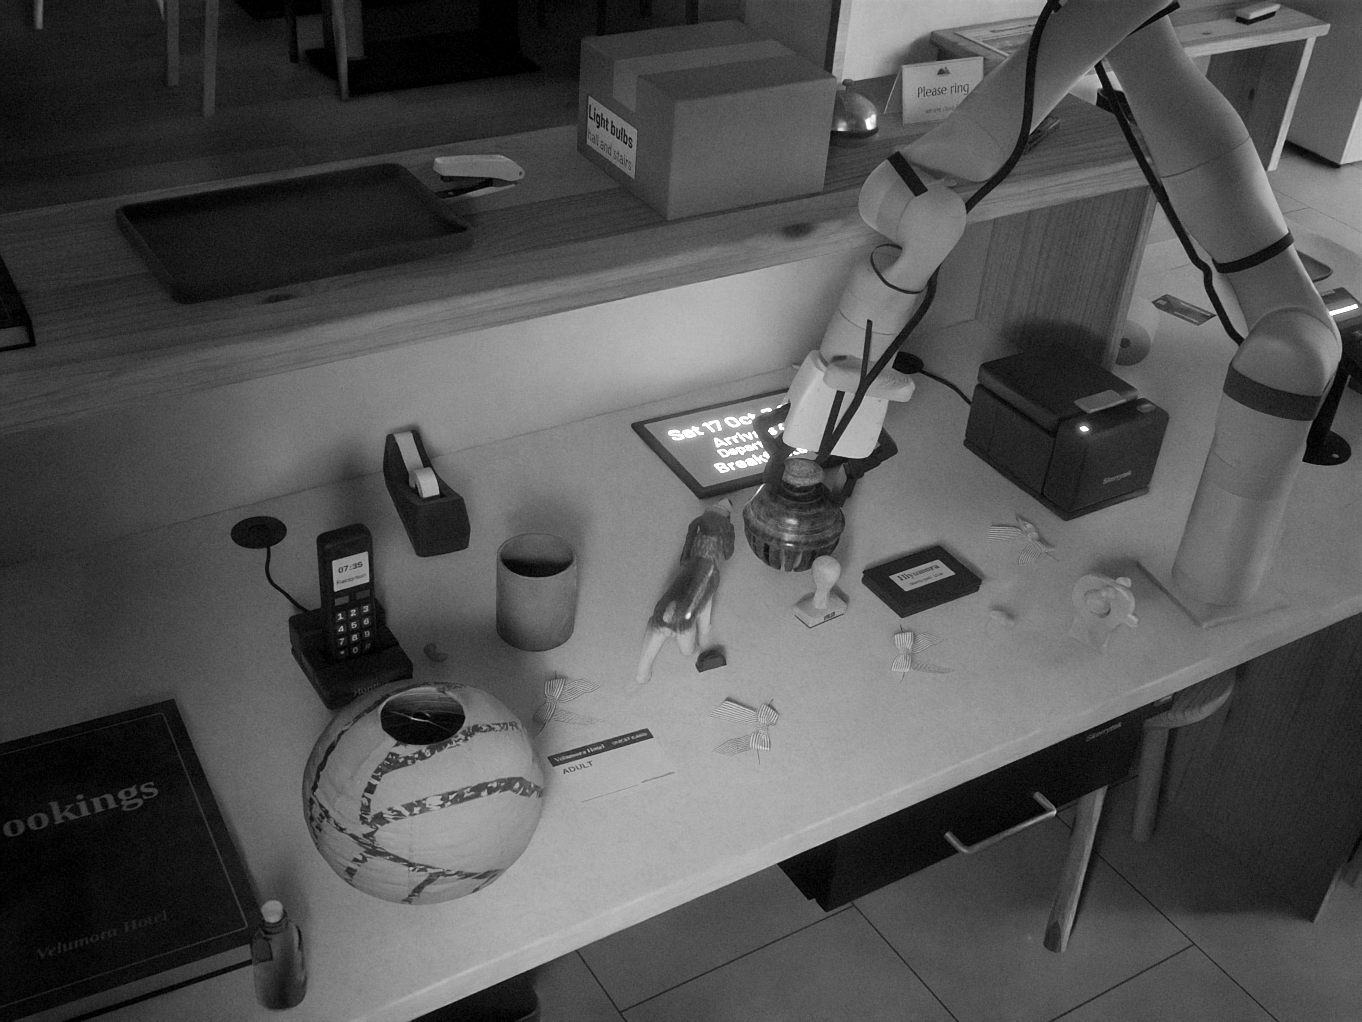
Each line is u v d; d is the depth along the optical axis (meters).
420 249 1.545
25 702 1.518
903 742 1.561
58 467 1.659
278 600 1.670
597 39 1.730
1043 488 1.907
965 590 1.757
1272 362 1.599
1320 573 1.847
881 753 1.546
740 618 1.701
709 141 1.644
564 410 1.986
